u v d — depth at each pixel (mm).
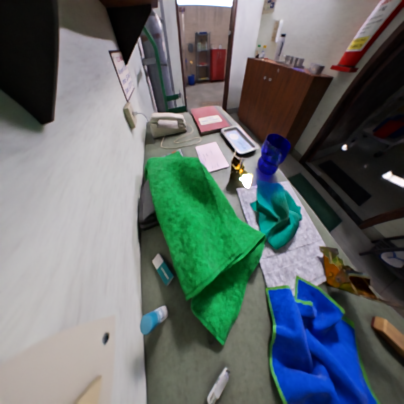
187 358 162
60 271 86
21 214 69
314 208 1130
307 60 1103
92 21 206
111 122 244
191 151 465
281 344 156
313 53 1030
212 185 279
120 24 316
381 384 139
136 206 301
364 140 1936
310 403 127
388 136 1582
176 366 157
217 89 3605
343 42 820
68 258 97
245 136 492
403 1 593
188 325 188
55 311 75
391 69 795
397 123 1416
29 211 73
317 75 895
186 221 225
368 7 709
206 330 183
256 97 1627
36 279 69
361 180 1334
